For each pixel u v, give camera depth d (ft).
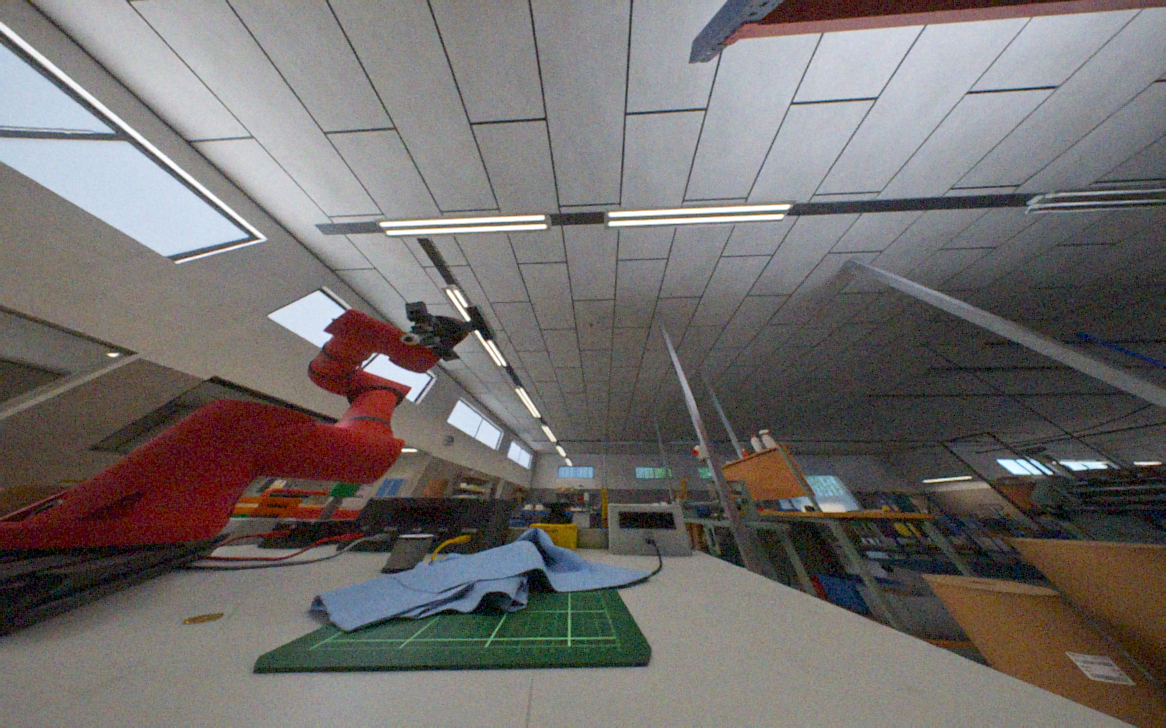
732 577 0.995
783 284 9.770
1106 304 10.459
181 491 0.894
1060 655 2.666
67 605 0.565
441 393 15.942
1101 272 9.110
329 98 5.498
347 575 0.937
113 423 5.200
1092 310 10.770
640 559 1.347
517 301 10.752
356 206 7.460
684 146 6.135
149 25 4.705
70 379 4.870
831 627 0.563
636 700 0.335
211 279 6.551
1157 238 7.984
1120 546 3.176
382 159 6.446
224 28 4.713
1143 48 4.773
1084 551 3.322
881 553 16.443
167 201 6.073
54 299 4.658
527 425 26.320
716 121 5.738
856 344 13.131
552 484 35.432
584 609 0.630
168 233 6.079
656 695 0.345
